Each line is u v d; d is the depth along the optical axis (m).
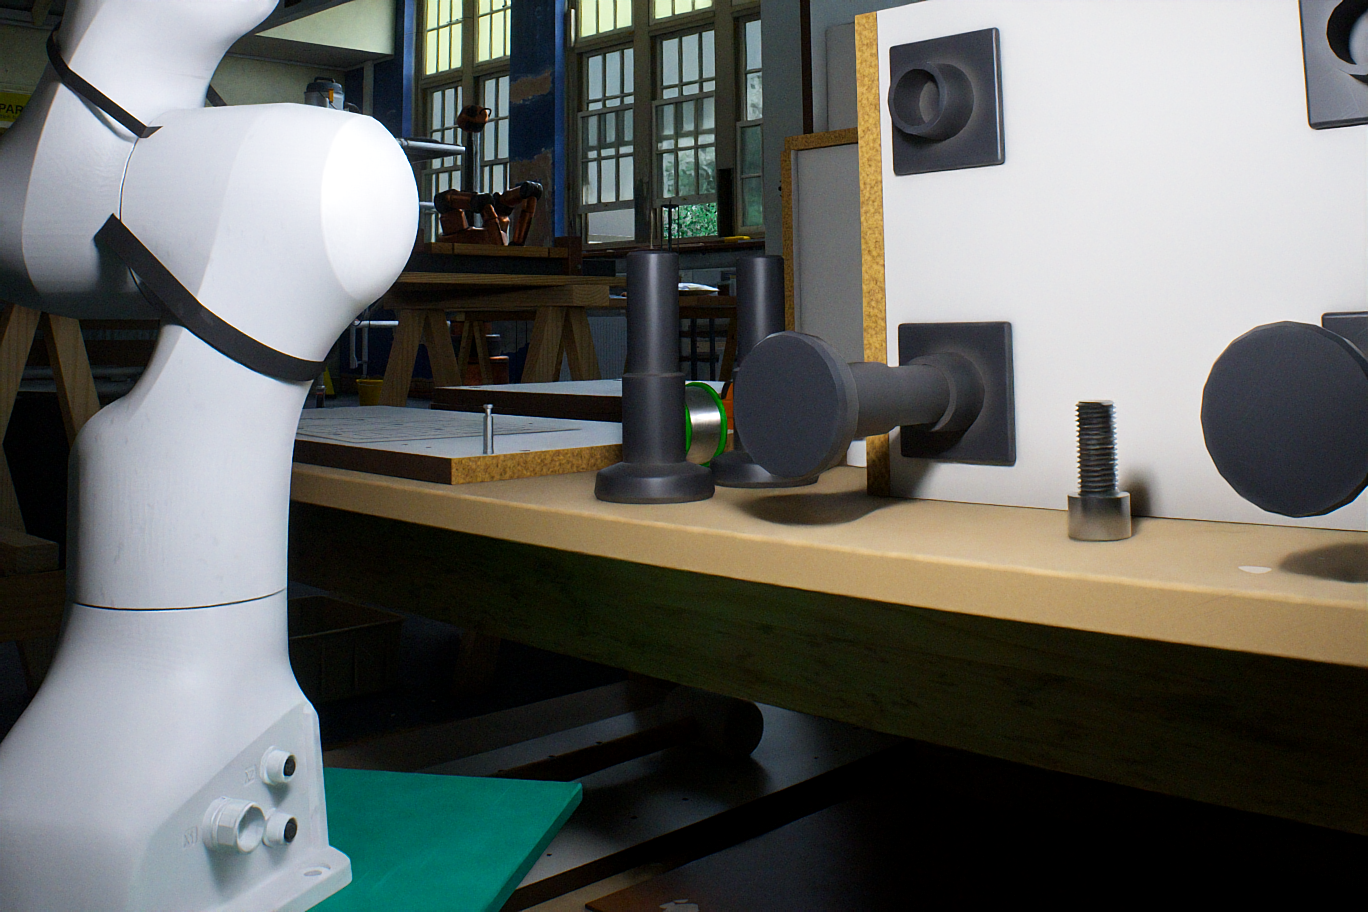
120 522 0.634
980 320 0.796
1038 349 0.767
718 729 1.324
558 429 1.161
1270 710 0.574
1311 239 0.664
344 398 12.312
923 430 0.778
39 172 0.669
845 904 1.011
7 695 2.318
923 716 0.700
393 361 2.914
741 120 10.153
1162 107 0.728
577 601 0.897
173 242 0.649
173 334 0.642
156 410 0.639
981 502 0.783
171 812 0.570
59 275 0.673
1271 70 0.687
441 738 1.462
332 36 12.694
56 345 1.945
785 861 1.099
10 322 1.900
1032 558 0.601
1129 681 0.622
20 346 1.906
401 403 2.898
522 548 0.942
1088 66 0.762
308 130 0.661
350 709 2.284
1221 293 0.694
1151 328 0.720
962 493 0.793
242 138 0.657
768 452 0.698
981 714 0.675
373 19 13.036
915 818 1.191
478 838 0.708
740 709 1.335
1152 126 0.731
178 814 0.573
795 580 0.669
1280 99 0.682
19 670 2.493
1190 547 0.613
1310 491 0.505
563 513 0.795
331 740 2.105
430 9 13.128
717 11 10.331
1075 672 0.642
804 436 0.683
